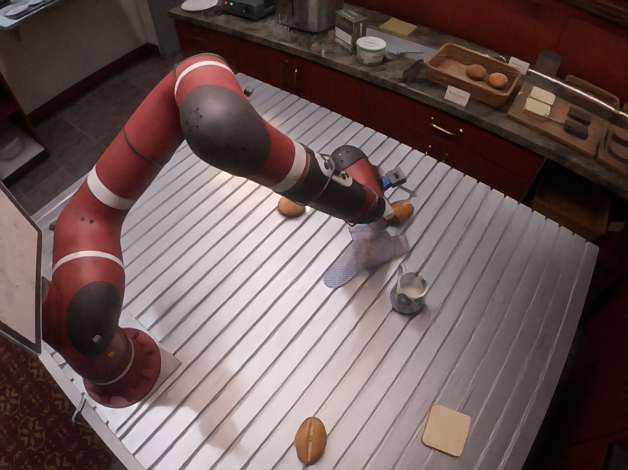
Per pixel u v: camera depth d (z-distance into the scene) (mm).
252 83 1622
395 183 980
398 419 833
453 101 1380
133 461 768
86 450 1456
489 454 763
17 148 2426
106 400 821
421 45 1648
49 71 2741
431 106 1463
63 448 1453
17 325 465
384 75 1489
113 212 692
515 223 1151
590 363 1405
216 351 924
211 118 474
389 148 1357
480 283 1026
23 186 2417
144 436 799
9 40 2345
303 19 1669
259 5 1758
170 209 1199
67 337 609
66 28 2669
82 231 658
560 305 976
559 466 1157
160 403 846
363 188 727
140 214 1188
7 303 457
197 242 1133
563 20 1360
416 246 1118
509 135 1300
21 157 2428
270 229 1146
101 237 672
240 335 950
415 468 757
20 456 1414
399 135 1669
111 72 3225
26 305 506
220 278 1048
